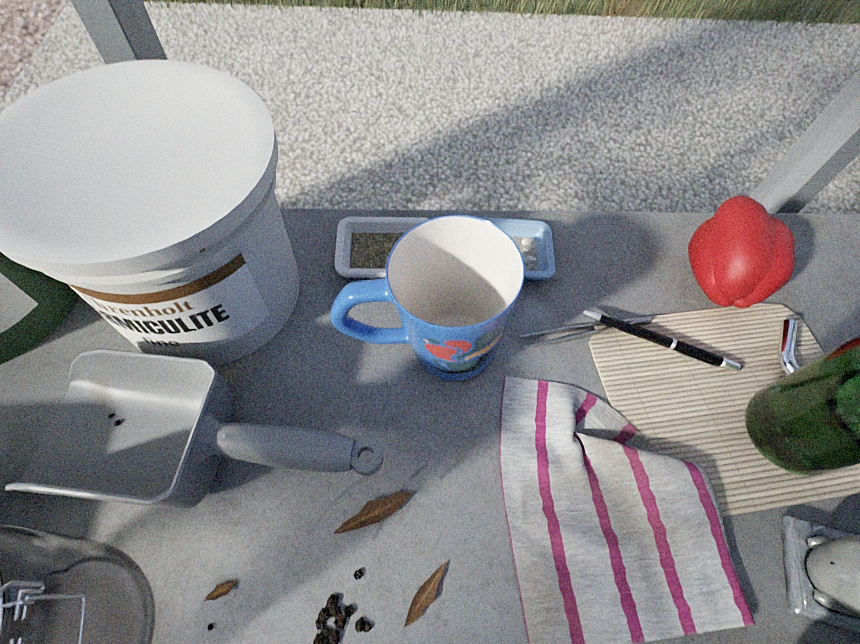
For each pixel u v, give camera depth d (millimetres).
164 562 310
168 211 262
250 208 276
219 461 336
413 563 316
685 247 465
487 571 315
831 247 473
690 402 379
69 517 321
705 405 378
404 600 305
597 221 477
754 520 339
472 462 351
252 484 336
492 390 380
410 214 471
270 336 392
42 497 326
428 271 358
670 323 416
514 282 314
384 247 440
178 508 300
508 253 317
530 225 450
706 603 307
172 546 315
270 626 295
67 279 267
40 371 372
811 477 353
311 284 424
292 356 388
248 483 337
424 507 334
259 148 287
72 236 250
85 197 264
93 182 270
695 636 302
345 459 296
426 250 340
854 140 508
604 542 322
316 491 336
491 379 385
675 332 411
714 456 357
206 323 329
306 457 295
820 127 539
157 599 299
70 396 360
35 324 373
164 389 356
